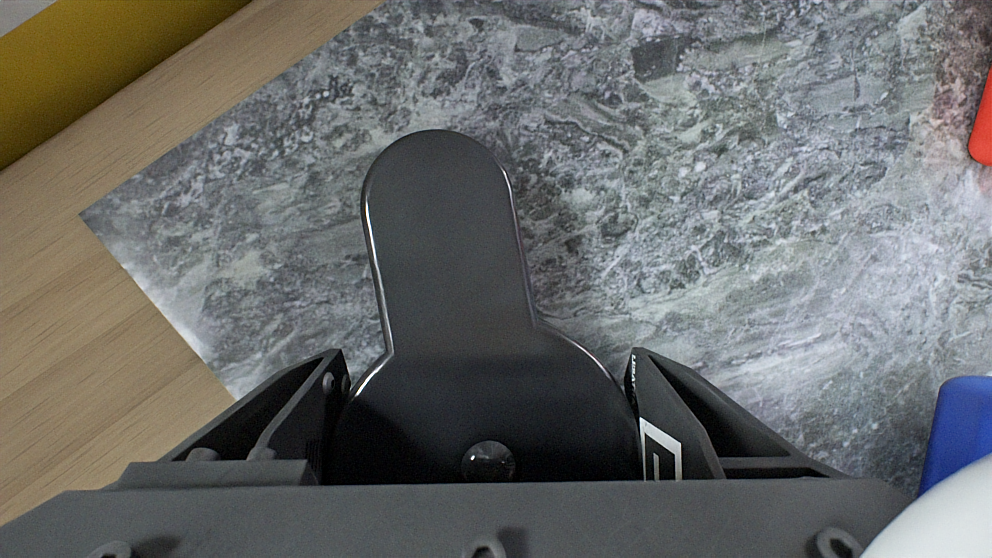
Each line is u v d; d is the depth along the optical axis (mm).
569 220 139
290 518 50
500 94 135
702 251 144
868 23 148
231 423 98
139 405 128
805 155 147
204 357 129
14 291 123
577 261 140
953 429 139
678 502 53
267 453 61
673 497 53
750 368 148
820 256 149
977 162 155
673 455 95
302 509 51
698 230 144
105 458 128
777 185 146
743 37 143
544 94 137
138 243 125
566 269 140
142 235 125
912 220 153
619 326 142
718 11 142
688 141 142
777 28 144
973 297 156
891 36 149
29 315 124
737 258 146
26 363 124
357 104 131
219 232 128
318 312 132
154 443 129
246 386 130
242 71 128
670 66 141
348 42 130
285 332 131
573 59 137
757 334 148
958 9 151
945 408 141
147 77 125
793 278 148
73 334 125
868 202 150
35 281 124
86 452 127
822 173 148
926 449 157
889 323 153
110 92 137
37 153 123
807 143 147
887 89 150
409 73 132
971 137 151
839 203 149
